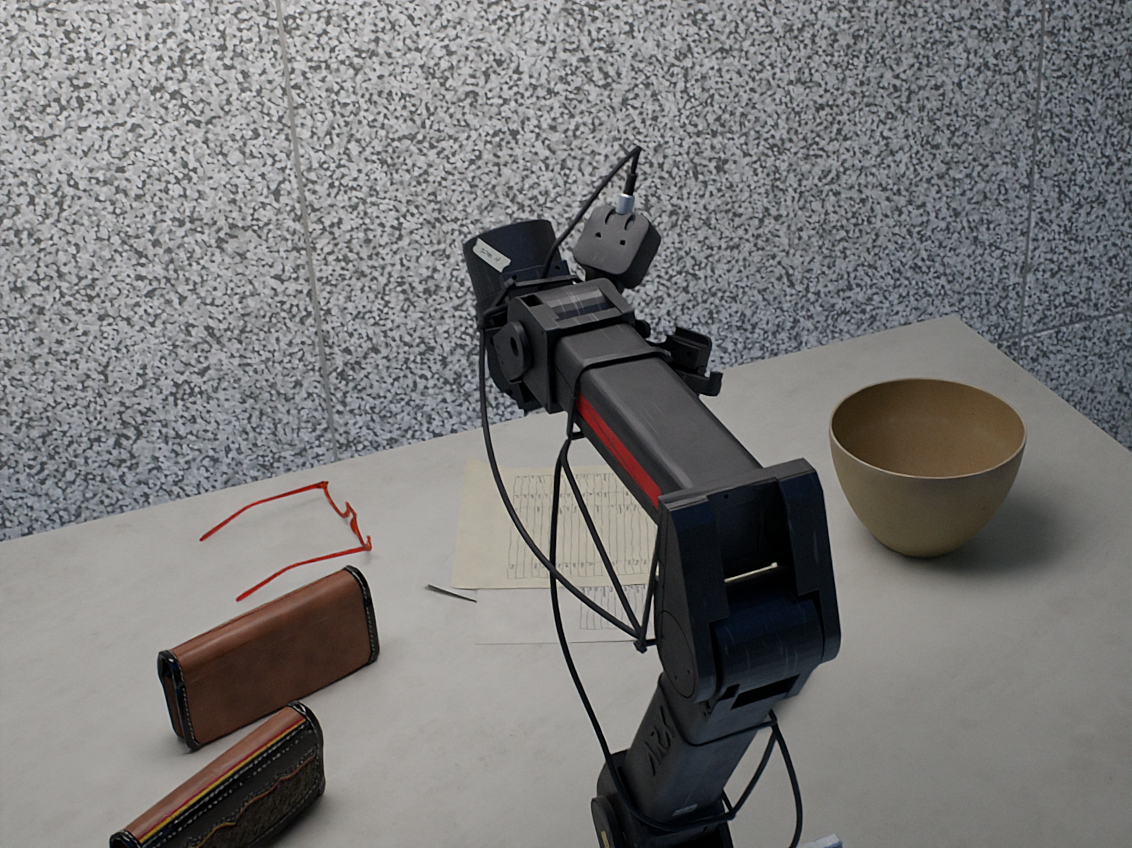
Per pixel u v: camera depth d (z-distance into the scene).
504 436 1.863
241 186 1.811
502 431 1.872
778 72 1.961
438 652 1.551
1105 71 2.112
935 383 1.680
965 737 1.412
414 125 1.845
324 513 1.753
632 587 1.616
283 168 1.818
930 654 1.508
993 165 2.120
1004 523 1.672
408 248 1.909
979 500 1.553
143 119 1.742
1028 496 1.709
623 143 1.937
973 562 1.620
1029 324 2.257
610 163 1.944
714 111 1.957
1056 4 2.042
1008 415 1.634
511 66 1.850
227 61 1.744
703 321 2.083
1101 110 2.137
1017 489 1.721
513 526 1.712
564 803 1.375
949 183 2.110
